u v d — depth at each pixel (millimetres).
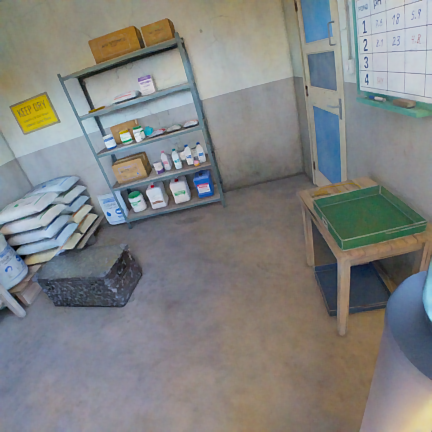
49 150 3150
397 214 1225
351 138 1772
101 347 1749
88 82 2772
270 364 1372
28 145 3113
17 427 1343
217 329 1659
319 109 2299
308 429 1059
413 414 74
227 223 2745
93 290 1973
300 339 1451
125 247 2160
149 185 3186
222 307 1806
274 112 2946
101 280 1921
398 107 1054
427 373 64
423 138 1055
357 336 1367
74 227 2950
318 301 1639
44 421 1352
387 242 1088
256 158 3219
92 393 1458
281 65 2700
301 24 2127
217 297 1898
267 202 2908
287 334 1500
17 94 2810
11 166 3100
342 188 1571
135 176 2960
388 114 1270
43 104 2869
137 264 2517
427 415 68
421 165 1111
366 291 1597
